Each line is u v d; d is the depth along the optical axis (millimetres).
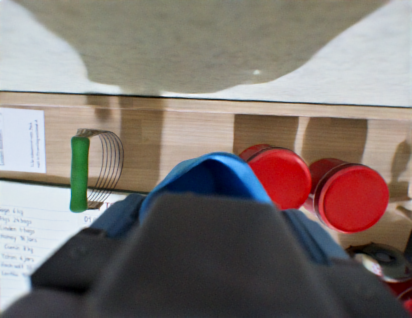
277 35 77
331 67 117
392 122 374
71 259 62
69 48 101
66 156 375
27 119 363
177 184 206
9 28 80
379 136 378
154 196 131
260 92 226
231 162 123
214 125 370
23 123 364
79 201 252
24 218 381
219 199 54
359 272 62
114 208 105
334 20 64
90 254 64
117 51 103
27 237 387
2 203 377
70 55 113
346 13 60
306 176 317
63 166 378
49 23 74
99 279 56
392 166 387
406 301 357
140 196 122
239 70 132
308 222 101
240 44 87
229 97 287
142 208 107
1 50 108
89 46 97
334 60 104
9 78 197
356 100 266
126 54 107
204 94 263
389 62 104
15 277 401
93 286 54
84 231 84
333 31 72
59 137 370
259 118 370
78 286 54
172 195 55
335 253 80
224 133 373
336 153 382
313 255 80
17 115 361
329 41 80
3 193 374
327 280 59
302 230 96
